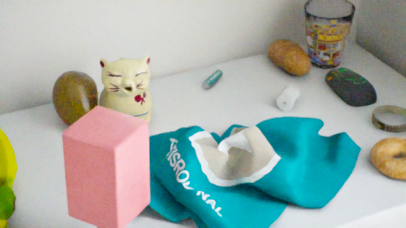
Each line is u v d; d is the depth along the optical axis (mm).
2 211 1114
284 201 1194
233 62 1544
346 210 1182
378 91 1461
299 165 1220
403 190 1223
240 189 1211
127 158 1010
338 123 1373
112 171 995
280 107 1404
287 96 1389
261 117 1386
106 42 1430
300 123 1275
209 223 1126
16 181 1230
